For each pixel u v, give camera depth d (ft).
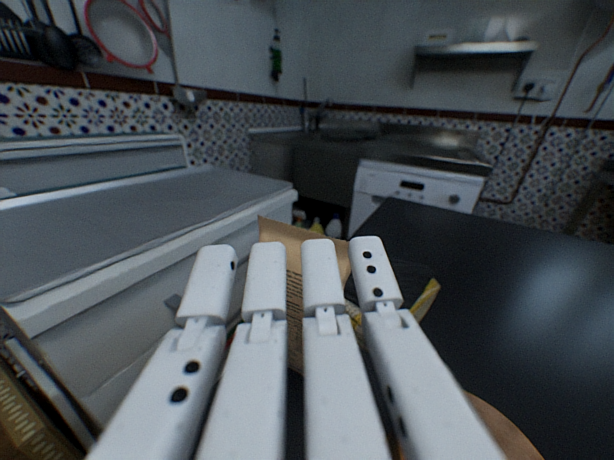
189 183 2.389
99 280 1.074
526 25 3.633
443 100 4.469
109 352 1.239
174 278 1.475
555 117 3.855
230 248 0.291
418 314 1.025
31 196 1.702
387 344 0.199
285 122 5.110
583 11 3.340
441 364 0.182
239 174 2.726
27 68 1.888
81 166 1.986
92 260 1.188
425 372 0.175
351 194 3.751
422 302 1.055
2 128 1.872
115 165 2.193
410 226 1.925
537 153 4.148
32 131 2.012
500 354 0.914
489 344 0.952
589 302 1.228
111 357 1.256
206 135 3.495
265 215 2.058
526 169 4.248
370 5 4.413
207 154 3.595
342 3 4.600
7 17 1.758
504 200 4.642
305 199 5.799
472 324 1.040
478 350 0.924
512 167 4.383
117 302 1.209
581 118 3.730
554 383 0.825
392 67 4.635
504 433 0.506
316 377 0.173
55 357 1.038
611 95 3.520
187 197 2.043
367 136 5.072
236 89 3.777
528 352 0.931
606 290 1.331
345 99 5.271
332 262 0.277
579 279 1.410
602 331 1.056
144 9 2.271
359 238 0.303
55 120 2.114
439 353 0.900
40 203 1.728
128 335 1.307
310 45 5.165
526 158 4.242
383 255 0.286
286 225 0.531
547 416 0.730
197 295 0.241
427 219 2.083
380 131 5.122
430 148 4.123
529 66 3.787
